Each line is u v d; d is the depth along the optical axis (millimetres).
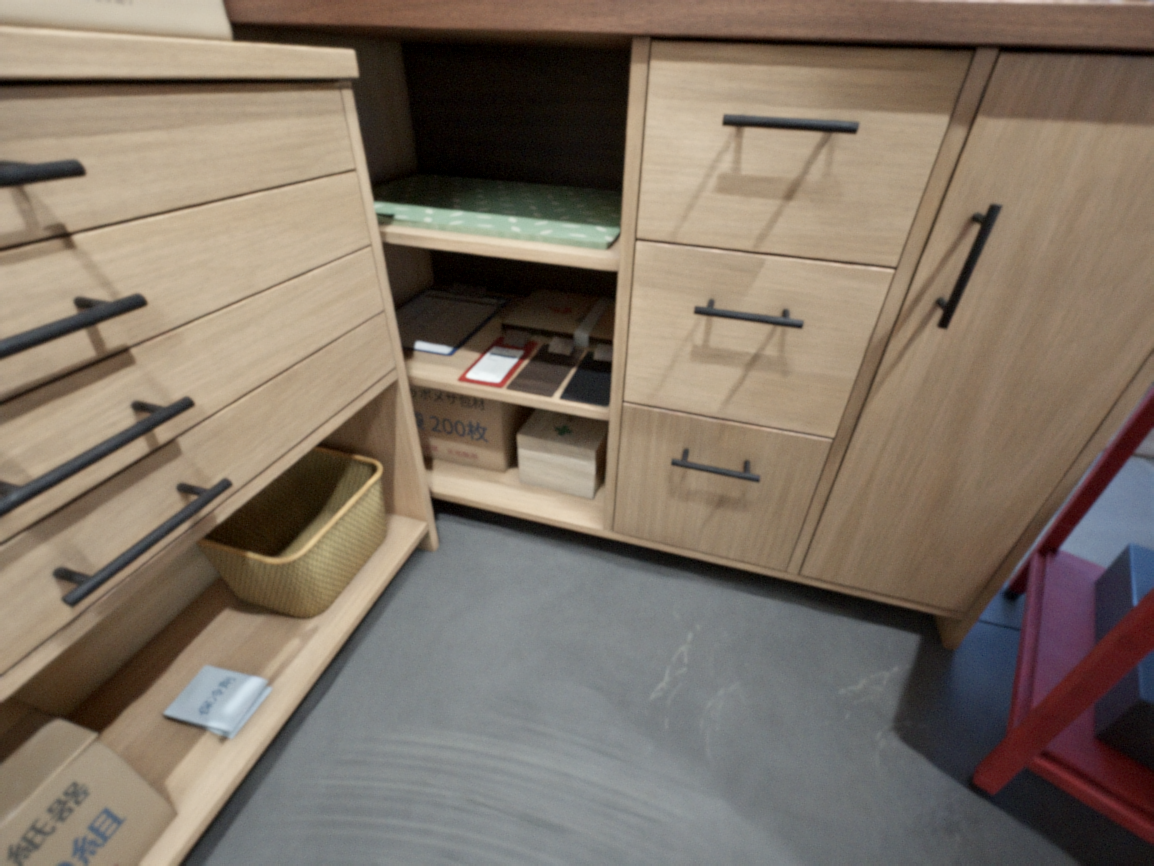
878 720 828
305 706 813
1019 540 784
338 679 850
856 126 533
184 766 662
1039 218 568
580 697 841
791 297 683
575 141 1078
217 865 650
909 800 737
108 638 742
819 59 546
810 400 753
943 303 620
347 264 685
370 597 881
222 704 704
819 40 529
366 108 1008
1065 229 567
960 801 739
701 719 819
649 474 908
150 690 739
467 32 659
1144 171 525
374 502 914
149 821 583
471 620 950
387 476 986
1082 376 640
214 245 505
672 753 777
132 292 443
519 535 1126
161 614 813
